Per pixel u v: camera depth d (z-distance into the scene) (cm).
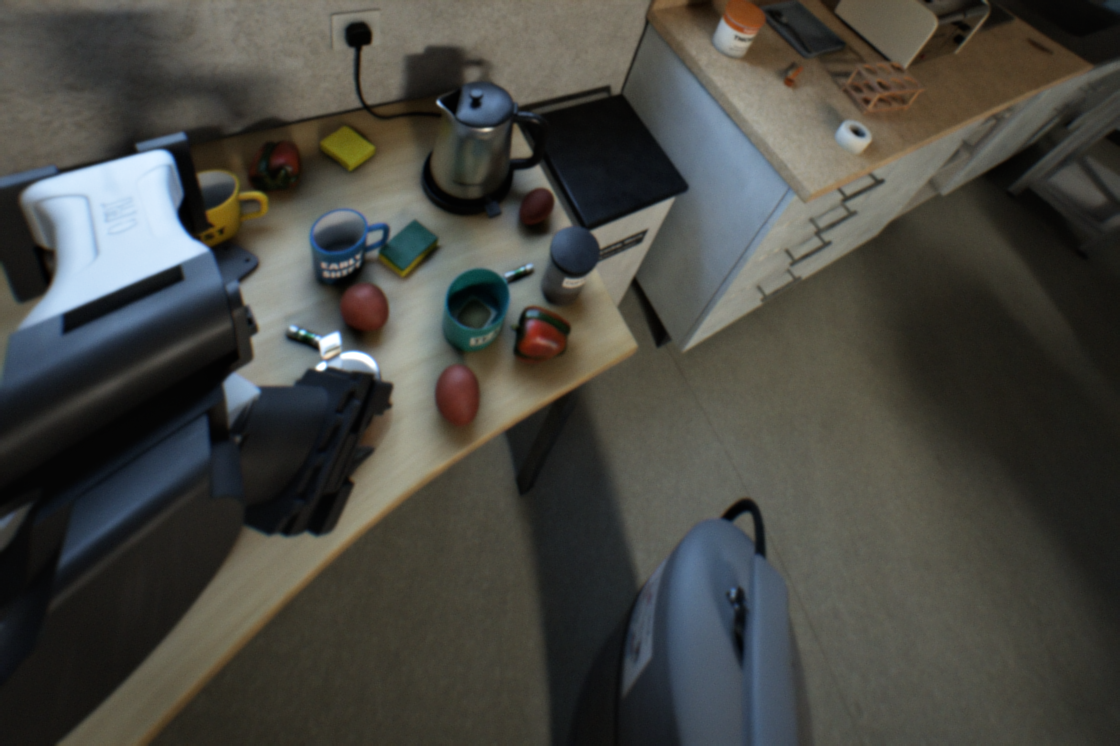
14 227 54.3
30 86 91.5
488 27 128.6
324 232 95.5
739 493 157.0
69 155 100.4
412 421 84.8
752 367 182.5
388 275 98.6
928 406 191.4
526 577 135.7
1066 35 220.5
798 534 155.8
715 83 138.0
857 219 182.2
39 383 38.9
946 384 199.1
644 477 152.9
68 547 36.6
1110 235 258.8
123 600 37.2
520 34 135.5
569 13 139.9
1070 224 282.7
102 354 39.7
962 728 149.7
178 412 41.2
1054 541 179.6
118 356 39.8
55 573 35.9
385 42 116.4
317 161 110.7
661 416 164.3
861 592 154.0
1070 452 198.7
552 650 131.6
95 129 99.2
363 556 132.5
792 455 167.5
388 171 113.3
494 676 128.4
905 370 197.9
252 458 45.1
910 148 141.1
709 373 177.2
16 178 53.8
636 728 98.1
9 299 88.5
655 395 167.9
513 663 129.6
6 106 92.3
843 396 184.5
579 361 96.9
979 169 261.5
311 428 47.7
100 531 36.6
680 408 167.3
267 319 89.6
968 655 156.5
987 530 173.9
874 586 155.7
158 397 42.8
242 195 93.8
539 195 111.8
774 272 166.0
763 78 144.8
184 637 72.5
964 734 149.4
